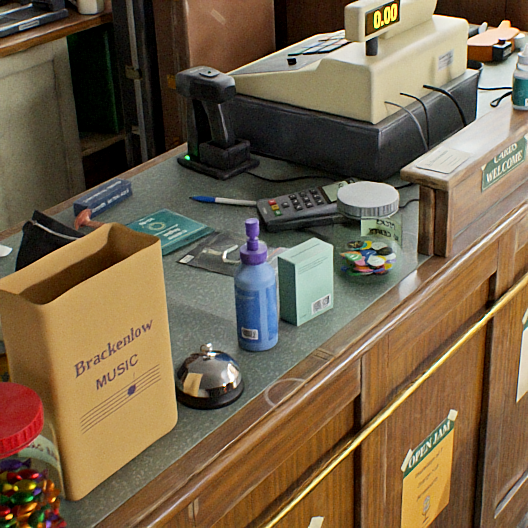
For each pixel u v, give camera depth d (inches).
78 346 39.85
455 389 68.62
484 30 96.53
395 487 64.60
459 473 73.10
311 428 52.83
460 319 66.38
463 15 107.22
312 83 69.49
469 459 74.04
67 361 39.47
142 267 41.75
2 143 110.23
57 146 116.68
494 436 75.48
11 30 108.84
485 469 75.67
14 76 109.31
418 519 68.90
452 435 70.12
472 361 69.84
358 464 58.73
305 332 53.01
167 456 44.54
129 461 44.34
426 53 71.17
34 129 113.33
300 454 53.64
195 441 45.39
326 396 53.28
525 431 82.80
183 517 45.33
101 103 125.21
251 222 49.22
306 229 63.59
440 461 69.52
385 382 58.44
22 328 39.33
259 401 47.97
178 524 45.15
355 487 59.65
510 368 76.29
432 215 58.75
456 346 63.70
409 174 58.45
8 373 49.76
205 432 45.93
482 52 91.53
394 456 63.32
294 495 52.03
